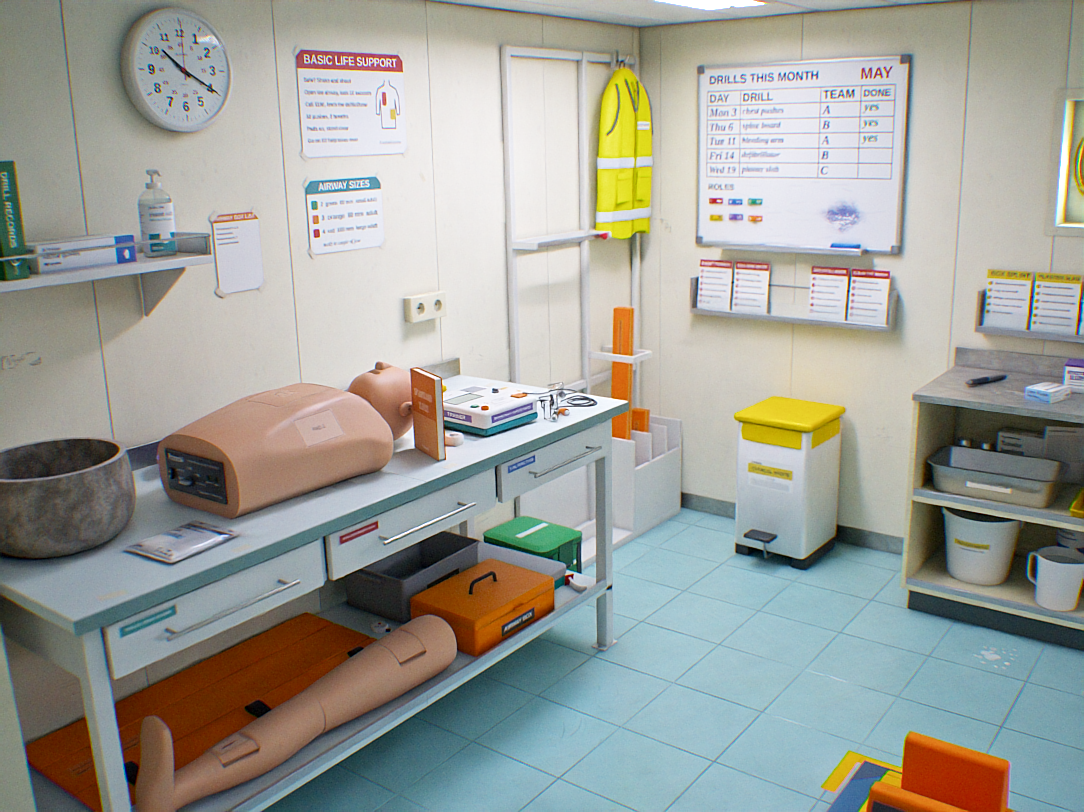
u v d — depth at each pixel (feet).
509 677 10.363
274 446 7.418
